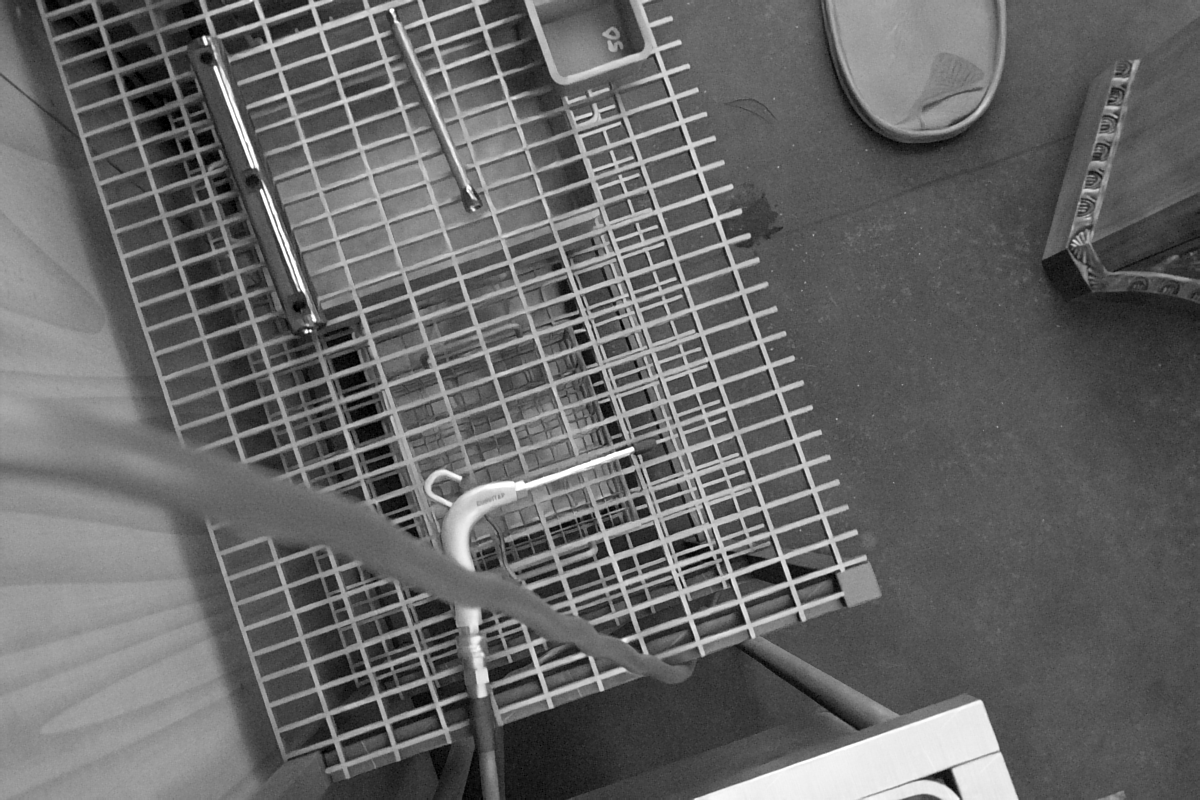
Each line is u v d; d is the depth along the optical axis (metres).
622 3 0.883
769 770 0.880
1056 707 1.763
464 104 1.265
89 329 0.861
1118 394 1.791
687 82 1.821
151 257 1.113
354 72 0.904
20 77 0.902
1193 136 1.479
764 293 1.801
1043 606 1.772
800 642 1.769
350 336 1.799
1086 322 1.797
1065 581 1.774
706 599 1.283
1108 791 1.755
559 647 1.753
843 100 1.819
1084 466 1.784
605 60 0.900
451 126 1.264
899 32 1.821
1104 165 1.710
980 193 1.810
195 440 1.047
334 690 1.259
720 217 0.896
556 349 1.794
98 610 0.702
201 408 1.107
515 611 0.434
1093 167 1.720
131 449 0.185
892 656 1.768
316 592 1.339
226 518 0.210
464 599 0.367
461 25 1.222
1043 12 1.826
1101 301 1.799
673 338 1.254
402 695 1.232
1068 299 1.789
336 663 1.316
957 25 1.821
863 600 0.879
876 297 1.800
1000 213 1.808
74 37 0.910
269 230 0.862
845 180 1.811
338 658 1.336
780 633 1.770
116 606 0.732
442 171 1.261
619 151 1.815
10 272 0.746
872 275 1.802
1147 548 1.776
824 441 1.787
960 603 1.772
